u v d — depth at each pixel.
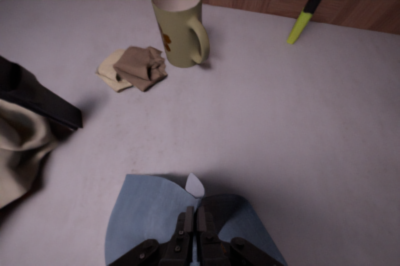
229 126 0.299
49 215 0.242
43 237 0.231
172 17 0.250
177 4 0.306
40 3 0.454
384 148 0.281
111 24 0.416
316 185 0.257
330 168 0.268
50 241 0.229
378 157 0.275
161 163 0.273
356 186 0.257
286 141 0.287
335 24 0.411
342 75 0.346
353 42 0.386
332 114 0.309
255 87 0.335
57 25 0.416
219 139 0.289
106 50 0.379
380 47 0.379
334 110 0.312
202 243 0.083
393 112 0.310
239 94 0.328
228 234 0.230
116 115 0.310
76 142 0.288
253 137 0.291
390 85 0.335
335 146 0.283
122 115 0.310
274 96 0.325
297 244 0.226
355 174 0.264
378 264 0.217
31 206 0.247
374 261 0.218
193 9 0.249
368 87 0.333
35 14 0.434
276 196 0.251
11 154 0.226
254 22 0.417
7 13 0.436
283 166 0.270
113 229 0.231
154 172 0.267
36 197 0.252
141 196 0.227
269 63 0.361
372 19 0.381
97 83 0.341
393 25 0.381
